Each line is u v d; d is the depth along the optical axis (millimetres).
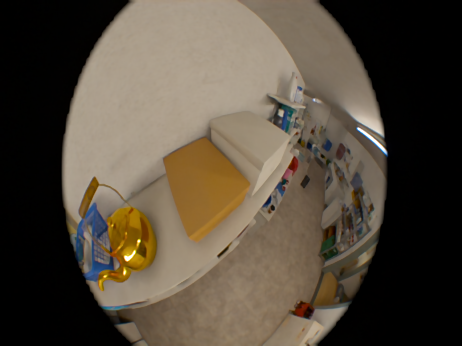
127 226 139
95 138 93
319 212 2029
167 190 369
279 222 2017
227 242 272
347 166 1355
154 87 221
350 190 1034
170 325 486
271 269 1382
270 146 320
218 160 359
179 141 414
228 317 827
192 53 235
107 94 84
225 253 1037
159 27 92
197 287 1178
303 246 1539
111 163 191
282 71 623
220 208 248
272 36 332
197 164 341
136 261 123
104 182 174
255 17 204
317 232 1654
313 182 2841
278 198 1314
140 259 136
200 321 724
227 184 296
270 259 1517
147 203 317
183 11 91
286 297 907
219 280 1307
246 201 364
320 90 931
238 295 1120
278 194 1351
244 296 1100
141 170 327
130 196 318
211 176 312
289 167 1471
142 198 326
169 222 290
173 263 211
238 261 1544
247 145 310
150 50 130
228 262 1532
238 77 429
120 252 94
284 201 2376
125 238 120
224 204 255
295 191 2584
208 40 230
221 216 265
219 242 271
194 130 442
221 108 478
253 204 356
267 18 189
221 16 167
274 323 577
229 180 305
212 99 416
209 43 242
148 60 148
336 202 1327
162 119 308
